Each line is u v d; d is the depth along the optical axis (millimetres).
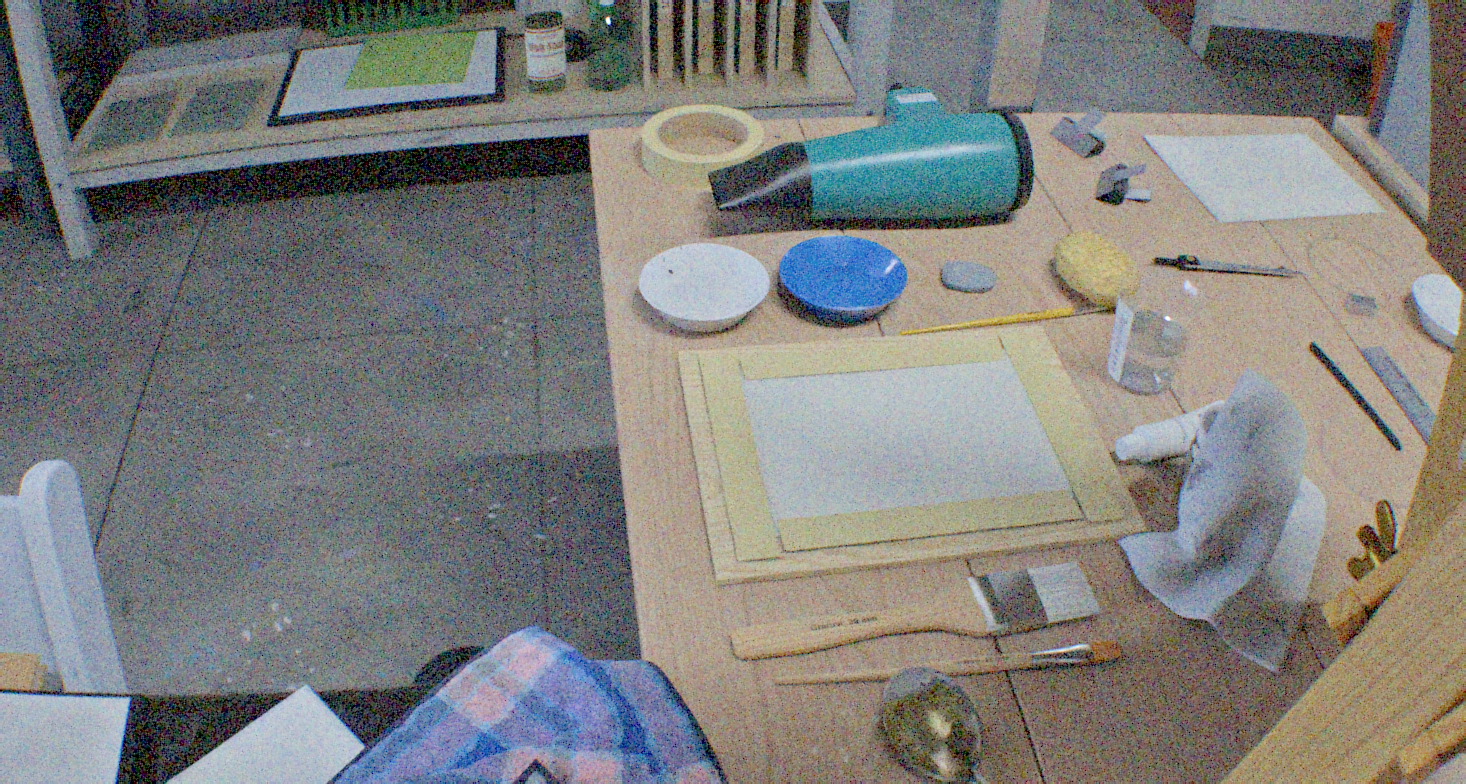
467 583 1586
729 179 897
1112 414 761
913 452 721
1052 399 759
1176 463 726
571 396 1884
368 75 2258
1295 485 643
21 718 502
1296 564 657
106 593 1536
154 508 1669
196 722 535
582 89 2227
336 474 1738
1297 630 620
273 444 1784
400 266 2154
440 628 1526
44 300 2076
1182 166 1021
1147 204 967
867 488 697
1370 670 300
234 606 1535
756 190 879
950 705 577
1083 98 2747
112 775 485
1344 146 1118
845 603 640
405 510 1686
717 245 861
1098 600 641
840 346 801
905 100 1009
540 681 552
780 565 653
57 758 487
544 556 1628
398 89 2210
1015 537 670
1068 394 767
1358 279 895
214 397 1866
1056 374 782
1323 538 674
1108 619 631
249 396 1869
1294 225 955
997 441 730
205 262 2167
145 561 1587
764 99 2208
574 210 2302
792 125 1051
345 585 1575
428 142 2172
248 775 512
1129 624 628
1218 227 945
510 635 582
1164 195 980
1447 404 473
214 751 520
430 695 551
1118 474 710
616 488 1731
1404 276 903
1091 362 802
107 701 516
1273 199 986
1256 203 978
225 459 1755
